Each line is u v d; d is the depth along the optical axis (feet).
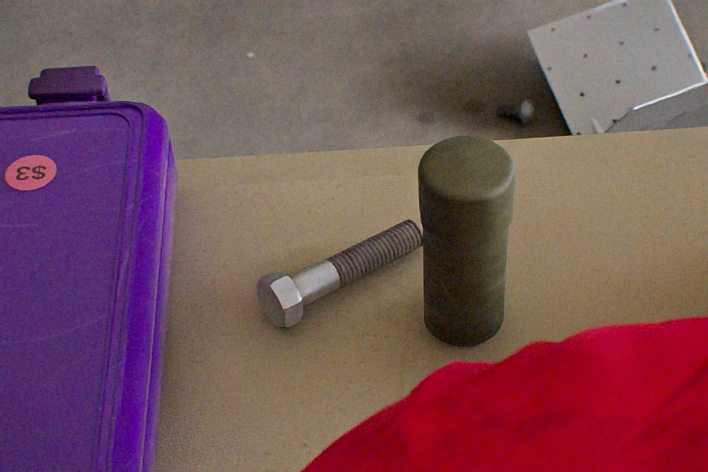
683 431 0.799
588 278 1.706
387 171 1.866
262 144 5.478
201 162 1.943
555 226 1.770
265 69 5.796
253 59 5.846
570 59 5.426
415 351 1.642
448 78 5.691
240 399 1.607
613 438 0.805
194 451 1.561
